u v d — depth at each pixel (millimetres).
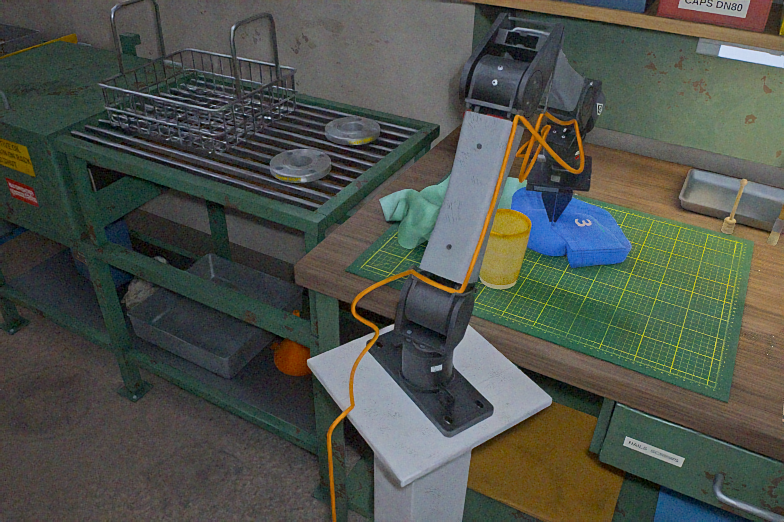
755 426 817
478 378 847
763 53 1023
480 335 916
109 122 1575
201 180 1327
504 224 1052
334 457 1389
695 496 945
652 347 936
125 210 1784
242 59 1624
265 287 2088
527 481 1506
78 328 1972
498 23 760
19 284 2150
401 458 741
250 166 1400
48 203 1650
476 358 878
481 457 1563
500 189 756
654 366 904
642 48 1312
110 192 1720
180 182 1336
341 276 1077
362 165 1405
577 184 1069
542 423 1651
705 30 1018
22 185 1672
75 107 1638
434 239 769
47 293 2112
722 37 1010
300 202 1262
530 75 704
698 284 1062
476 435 770
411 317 784
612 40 1334
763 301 1030
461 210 759
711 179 1348
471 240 750
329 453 798
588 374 905
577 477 1515
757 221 1201
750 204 1281
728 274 1086
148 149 1480
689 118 1334
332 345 1199
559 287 1053
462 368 862
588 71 1391
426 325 778
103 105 1514
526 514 1441
